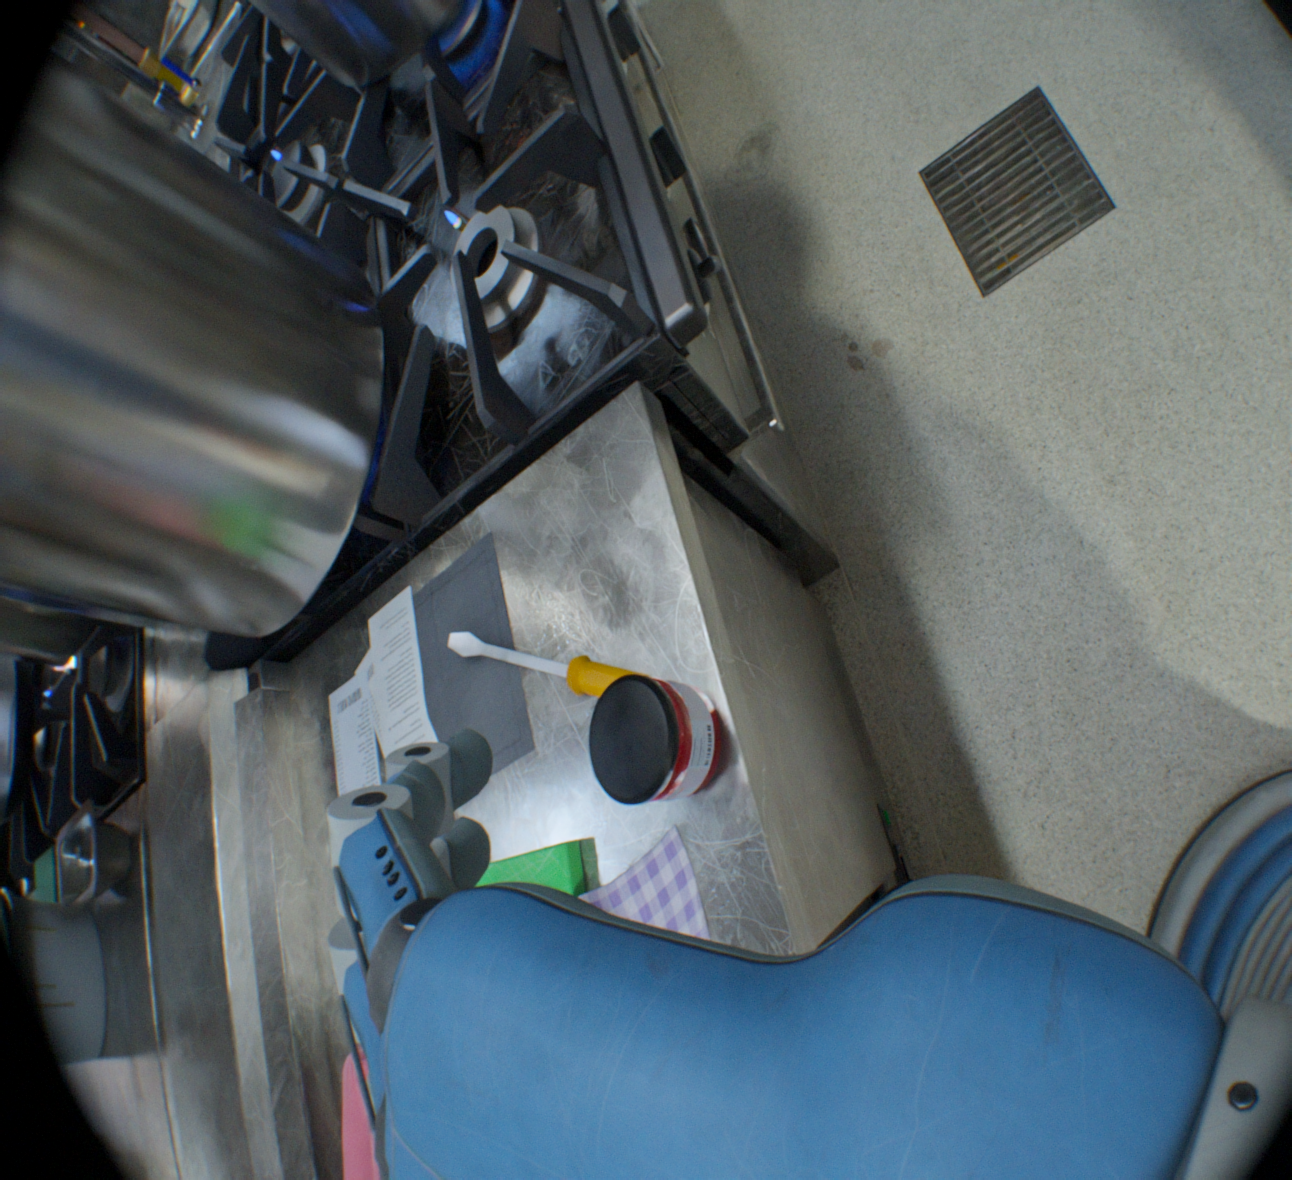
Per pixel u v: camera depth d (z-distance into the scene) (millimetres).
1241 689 999
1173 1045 74
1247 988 716
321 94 861
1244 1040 73
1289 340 1036
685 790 440
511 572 589
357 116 772
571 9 676
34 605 770
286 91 901
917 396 1345
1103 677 1105
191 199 470
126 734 964
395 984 129
